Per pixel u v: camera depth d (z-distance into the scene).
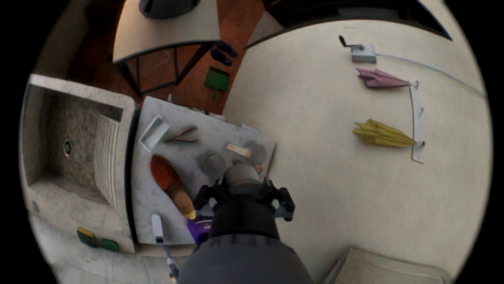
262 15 1.313
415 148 0.228
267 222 0.117
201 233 0.377
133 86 0.446
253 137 0.591
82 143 0.201
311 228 0.506
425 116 0.186
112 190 0.263
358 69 0.396
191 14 0.251
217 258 0.058
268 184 0.234
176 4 0.167
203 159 0.426
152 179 0.346
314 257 0.445
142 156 0.314
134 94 0.745
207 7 0.270
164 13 0.177
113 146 0.260
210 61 1.131
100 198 0.261
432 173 0.145
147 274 0.207
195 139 0.428
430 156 0.164
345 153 0.477
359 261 0.223
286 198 0.190
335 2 0.702
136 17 0.126
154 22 0.185
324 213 0.485
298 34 0.764
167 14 0.188
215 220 0.121
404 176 0.264
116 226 0.229
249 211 0.123
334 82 0.547
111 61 0.447
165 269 0.286
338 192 0.466
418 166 0.214
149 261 0.274
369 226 0.327
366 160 0.405
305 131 0.635
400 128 0.298
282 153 0.709
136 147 0.296
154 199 0.355
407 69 0.227
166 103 0.337
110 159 0.256
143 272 0.202
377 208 0.326
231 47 1.137
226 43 1.116
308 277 0.054
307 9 1.041
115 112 0.329
